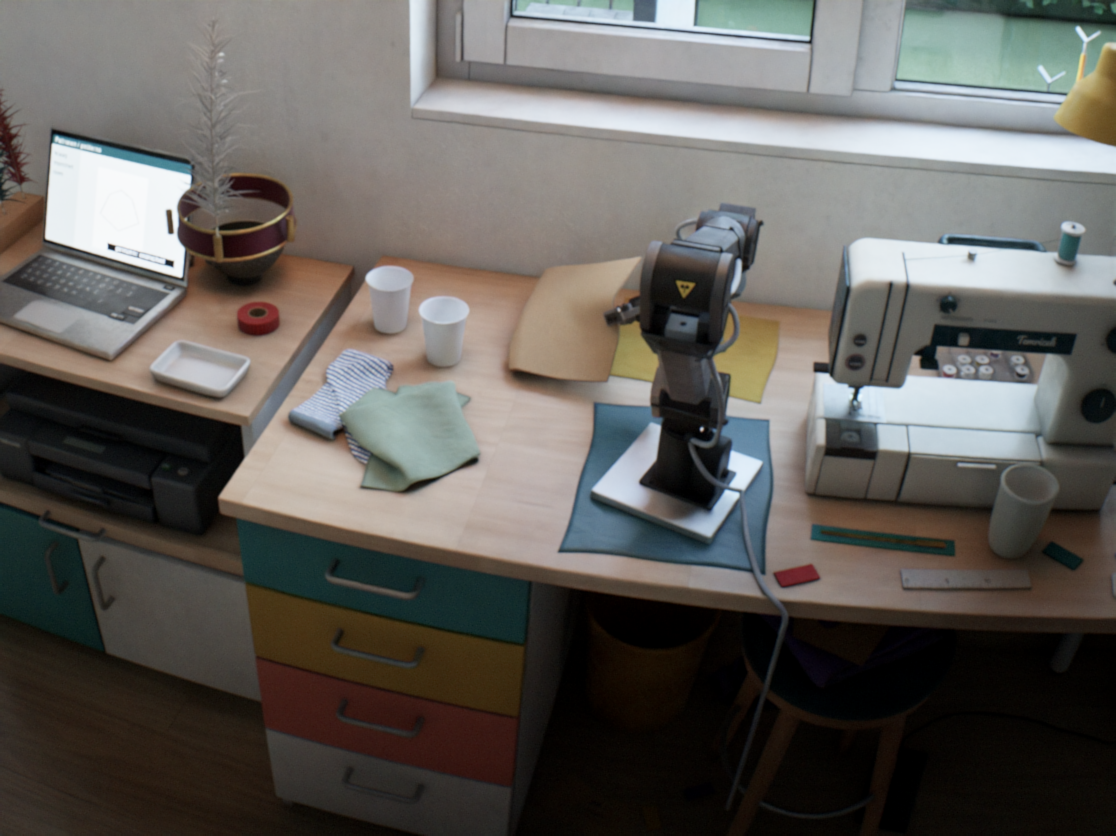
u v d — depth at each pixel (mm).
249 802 1562
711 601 1142
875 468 1239
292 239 1661
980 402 1296
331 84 1834
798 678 1281
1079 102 1294
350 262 1923
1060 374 1195
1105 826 1327
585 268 1658
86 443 1746
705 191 1697
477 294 1767
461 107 1799
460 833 1431
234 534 1702
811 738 1641
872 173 1610
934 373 1498
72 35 1962
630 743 1675
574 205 1769
